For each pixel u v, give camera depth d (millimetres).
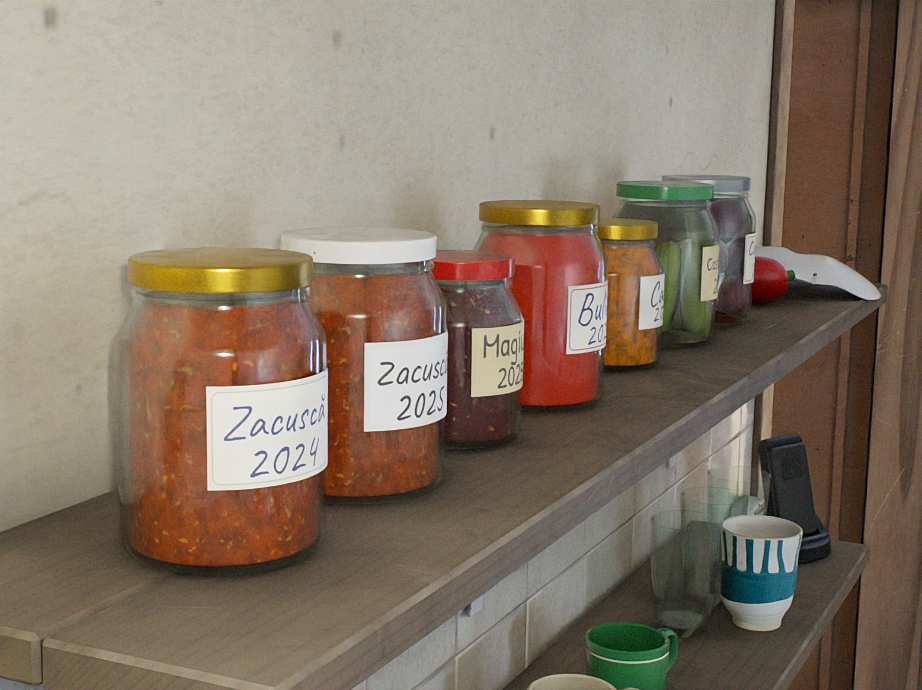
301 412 637
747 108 1912
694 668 1346
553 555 1403
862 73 2912
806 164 2998
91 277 751
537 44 1255
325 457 663
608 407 991
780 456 1667
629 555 1622
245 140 866
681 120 1653
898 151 2872
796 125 2995
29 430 719
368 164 1004
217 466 621
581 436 906
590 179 1403
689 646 1399
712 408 1020
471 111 1147
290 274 631
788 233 3035
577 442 891
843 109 2950
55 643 560
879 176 2939
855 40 2920
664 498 1726
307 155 931
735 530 1480
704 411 1002
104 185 754
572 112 1344
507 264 864
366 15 984
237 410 619
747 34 1879
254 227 883
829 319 1399
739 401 1088
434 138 1092
